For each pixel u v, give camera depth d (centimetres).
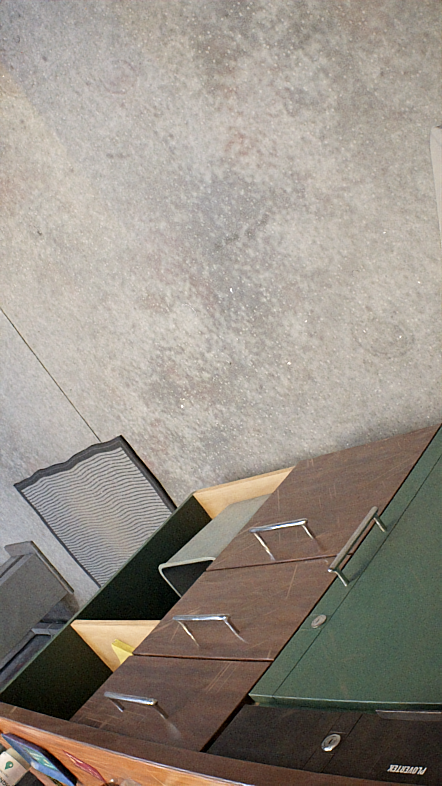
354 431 175.6
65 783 142.5
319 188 144.0
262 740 93.3
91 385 227.1
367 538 125.6
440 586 100.6
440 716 76.1
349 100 129.2
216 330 183.2
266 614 124.3
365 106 128.1
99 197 180.1
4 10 161.4
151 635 143.4
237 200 157.3
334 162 138.7
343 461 159.8
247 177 152.3
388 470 142.6
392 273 145.5
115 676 136.6
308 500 154.0
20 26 161.8
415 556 111.4
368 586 112.5
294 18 125.1
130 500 250.7
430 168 127.9
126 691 128.9
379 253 144.7
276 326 171.3
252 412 192.4
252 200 155.0
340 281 154.0
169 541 202.2
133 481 242.8
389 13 114.7
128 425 227.7
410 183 132.0
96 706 130.1
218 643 125.3
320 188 143.9
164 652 133.9
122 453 236.5
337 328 161.5
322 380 172.5
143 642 142.7
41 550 322.7
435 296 142.6
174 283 182.3
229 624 123.7
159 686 123.8
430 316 145.9
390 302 149.7
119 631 164.9
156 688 123.8
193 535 206.8
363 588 112.9
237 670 114.1
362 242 145.5
